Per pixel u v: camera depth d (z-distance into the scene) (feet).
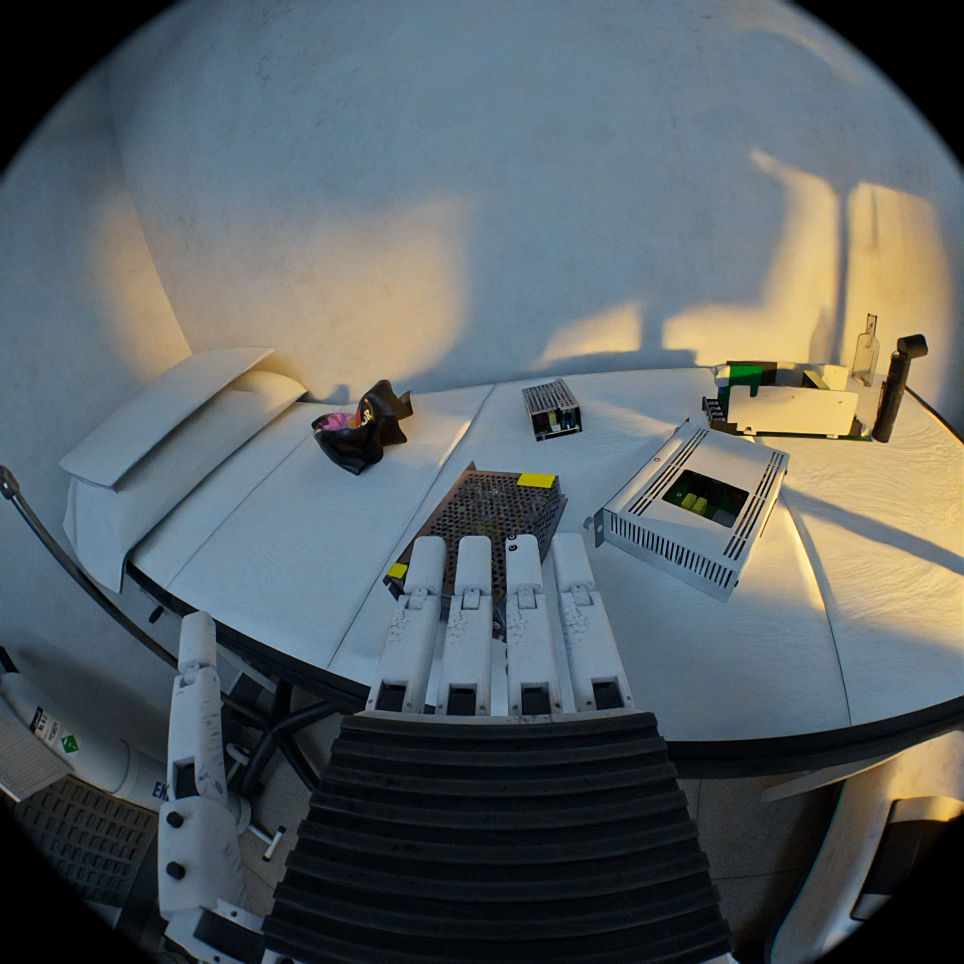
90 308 1.668
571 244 1.557
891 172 0.557
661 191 1.235
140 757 1.427
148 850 1.356
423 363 2.270
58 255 1.199
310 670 0.853
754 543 0.680
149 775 1.383
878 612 0.498
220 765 0.212
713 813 1.624
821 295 1.214
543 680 0.299
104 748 1.152
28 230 0.812
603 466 1.225
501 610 0.745
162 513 1.564
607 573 0.876
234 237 1.898
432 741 0.216
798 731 0.421
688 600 0.743
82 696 1.492
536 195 1.431
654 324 1.695
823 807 1.218
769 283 1.314
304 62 0.985
